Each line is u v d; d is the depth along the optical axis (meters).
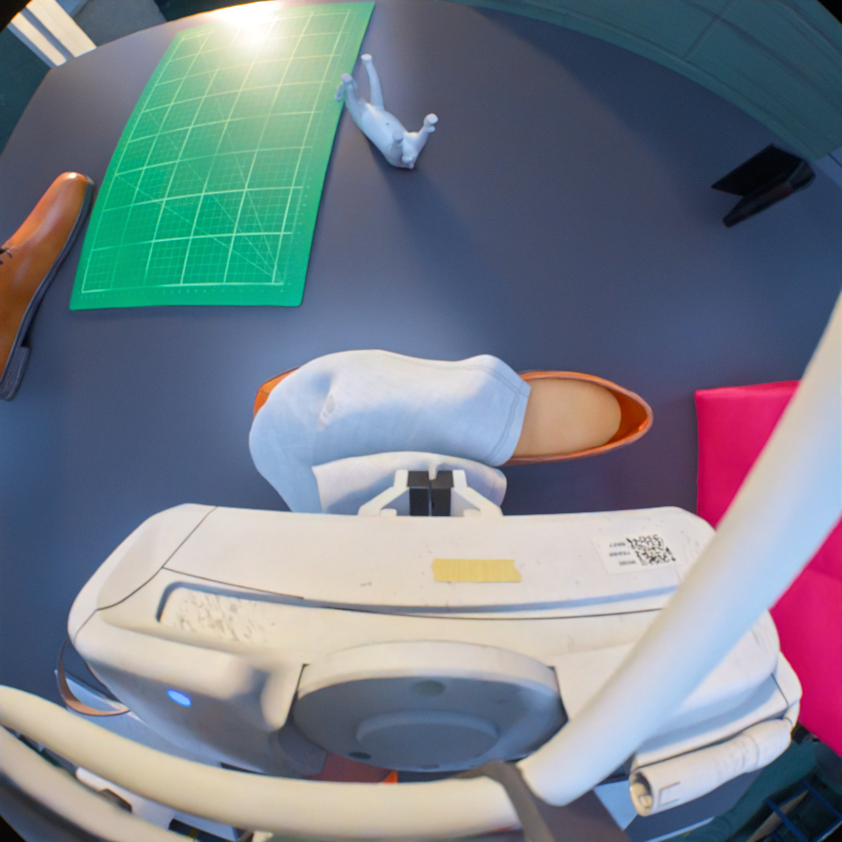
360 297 0.305
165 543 0.096
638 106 0.304
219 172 0.293
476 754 0.065
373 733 0.060
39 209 0.238
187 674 0.050
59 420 0.299
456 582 0.090
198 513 0.113
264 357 0.305
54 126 0.277
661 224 0.310
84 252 0.290
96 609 0.061
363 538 0.106
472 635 0.077
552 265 0.309
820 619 0.151
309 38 0.286
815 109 0.253
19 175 0.278
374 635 0.077
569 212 0.307
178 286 0.297
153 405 0.303
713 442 0.292
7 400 0.290
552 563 0.095
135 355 0.300
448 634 0.078
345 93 0.251
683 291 0.313
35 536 0.303
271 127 0.292
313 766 0.066
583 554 0.097
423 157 0.301
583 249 0.309
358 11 0.286
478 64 0.297
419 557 0.099
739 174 0.268
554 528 0.109
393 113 0.298
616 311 0.312
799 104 0.268
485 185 0.304
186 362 0.303
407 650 0.058
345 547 0.102
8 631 0.305
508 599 0.084
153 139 0.286
